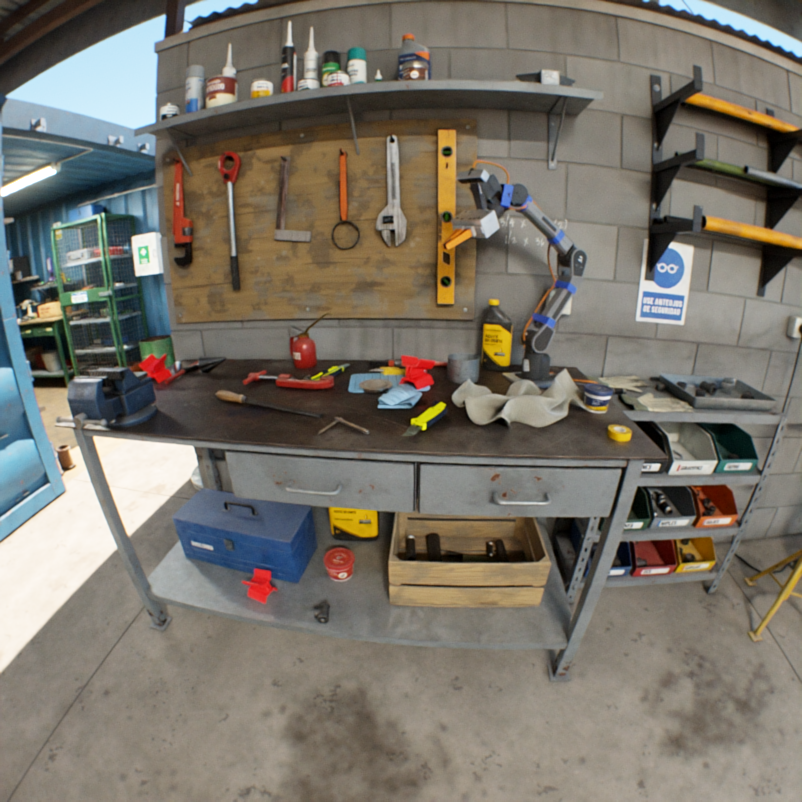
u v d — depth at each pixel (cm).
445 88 91.8
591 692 103.5
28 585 131.1
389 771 84.8
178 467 241.4
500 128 113.8
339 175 123.5
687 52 91.7
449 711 102.6
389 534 156.8
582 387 118.0
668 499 143.0
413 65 92.1
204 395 113.4
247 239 134.6
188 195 130.0
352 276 136.0
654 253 119.4
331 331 146.2
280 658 120.0
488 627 112.2
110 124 213.4
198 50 109.6
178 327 152.1
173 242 137.3
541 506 86.3
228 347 153.0
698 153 84.8
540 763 83.9
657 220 113.9
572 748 86.7
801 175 98.9
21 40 99.2
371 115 116.5
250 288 141.3
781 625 108.3
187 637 123.8
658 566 131.7
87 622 121.1
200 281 142.1
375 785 80.8
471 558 133.4
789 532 155.8
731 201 109.6
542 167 116.9
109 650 111.7
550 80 88.8
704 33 86.0
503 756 87.4
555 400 95.5
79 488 209.9
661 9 98.4
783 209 99.5
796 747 62.2
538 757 85.8
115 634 119.0
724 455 127.3
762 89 89.9
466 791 78.5
